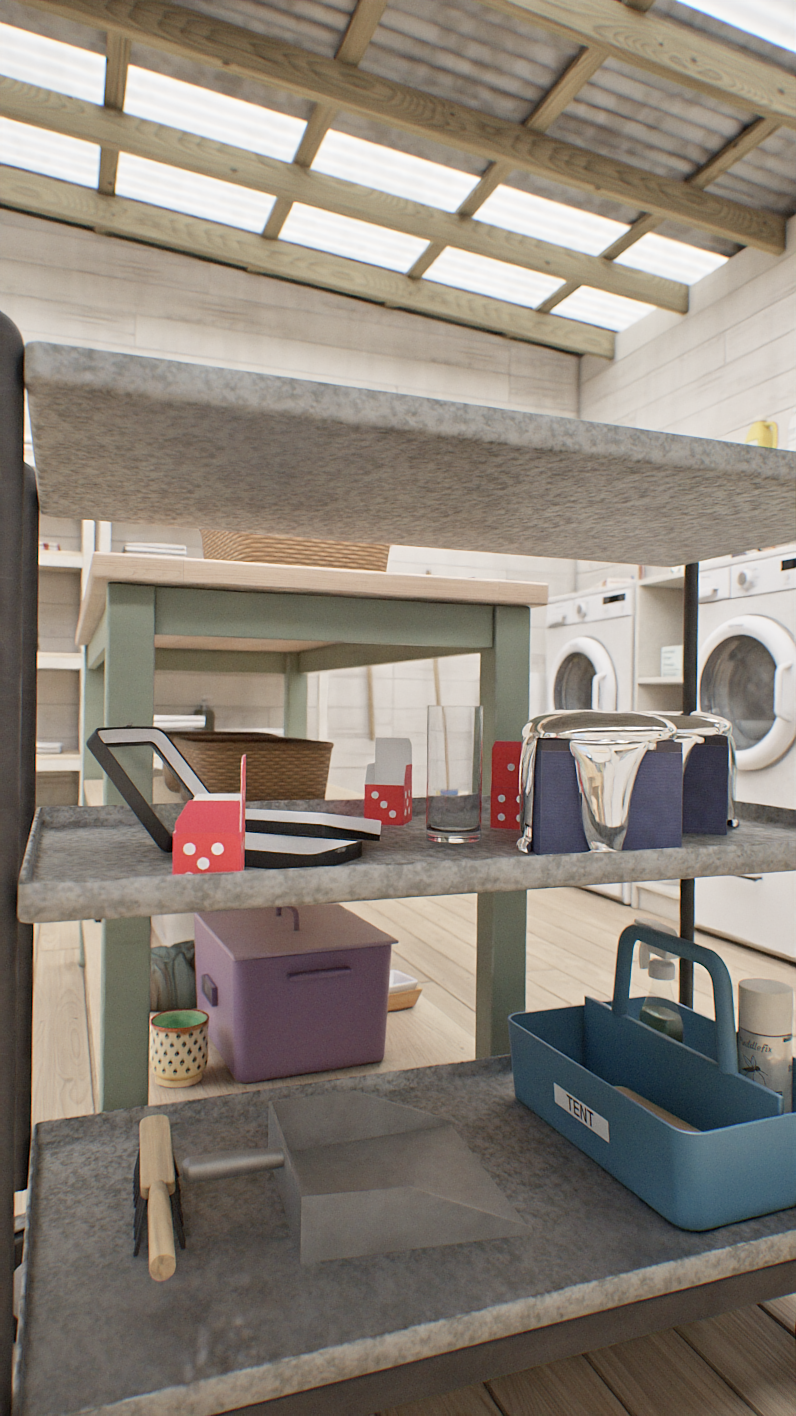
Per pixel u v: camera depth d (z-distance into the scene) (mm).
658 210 3120
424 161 3190
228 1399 660
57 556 3325
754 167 3105
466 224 3448
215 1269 823
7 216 3672
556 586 4599
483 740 1397
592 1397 923
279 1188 953
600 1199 948
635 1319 790
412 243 3739
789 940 2472
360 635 1293
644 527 1071
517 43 2625
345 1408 695
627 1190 967
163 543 3899
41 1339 729
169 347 3904
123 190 3533
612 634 3326
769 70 2587
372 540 1177
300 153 3150
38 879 750
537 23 2347
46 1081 1676
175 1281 805
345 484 882
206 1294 788
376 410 698
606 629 3363
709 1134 879
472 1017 2051
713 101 2791
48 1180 972
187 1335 736
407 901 3266
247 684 4032
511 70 2721
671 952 1076
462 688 4412
